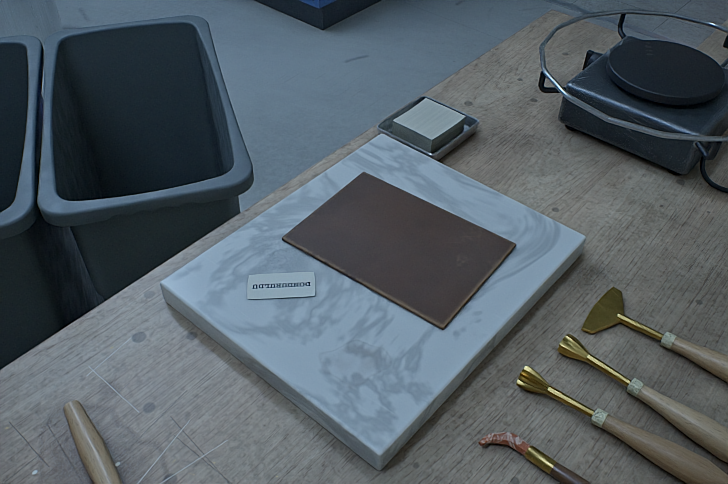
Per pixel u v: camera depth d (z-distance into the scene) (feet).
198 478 1.999
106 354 2.308
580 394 2.220
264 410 2.163
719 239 2.744
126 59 4.236
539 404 2.191
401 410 2.055
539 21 4.048
